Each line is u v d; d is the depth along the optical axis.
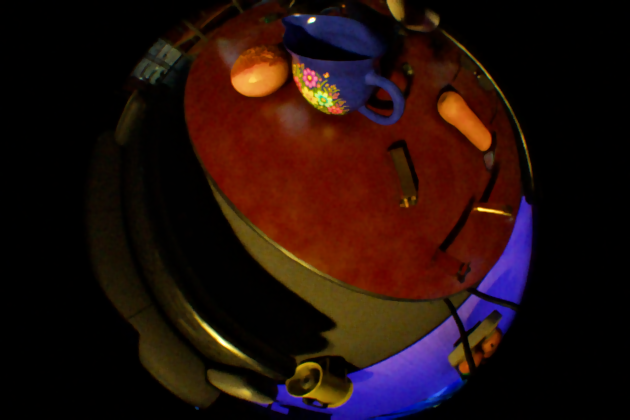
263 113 0.206
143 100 0.356
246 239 0.813
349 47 0.113
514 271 0.476
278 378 0.400
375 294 0.208
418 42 0.137
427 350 0.716
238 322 0.536
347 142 0.194
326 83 0.107
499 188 0.149
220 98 0.214
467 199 0.171
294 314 0.823
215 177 0.227
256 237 0.802
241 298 0.822
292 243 0.218
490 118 0.130
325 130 0.197
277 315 0.843
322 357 0.846
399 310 0.730
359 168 0.196
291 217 0.214
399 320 0.736
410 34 0.133
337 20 0.069
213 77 0.212
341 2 0.120
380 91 0.178
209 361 0.512
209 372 0.385
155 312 0.415
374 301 0.747
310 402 0.429
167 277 0.414
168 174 0.839
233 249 0.834
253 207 0.221
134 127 0.442
